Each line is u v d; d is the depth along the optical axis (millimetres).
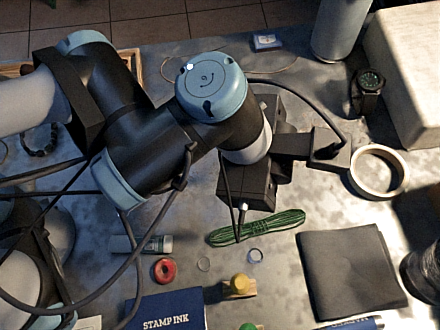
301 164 773
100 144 426
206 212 736
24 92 408
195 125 390
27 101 407
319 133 483
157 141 390
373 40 831
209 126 393
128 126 402
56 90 415
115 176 389
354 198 743
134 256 394
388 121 810
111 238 697
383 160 774
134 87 432
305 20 1972
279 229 713
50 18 2004
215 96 372
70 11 2022
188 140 392
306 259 689
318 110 421
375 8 1665
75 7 2033
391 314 663
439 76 736
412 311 665
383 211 732
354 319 653
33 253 535
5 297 378
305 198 744
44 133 813
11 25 1987
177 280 688
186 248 709
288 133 497
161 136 390
